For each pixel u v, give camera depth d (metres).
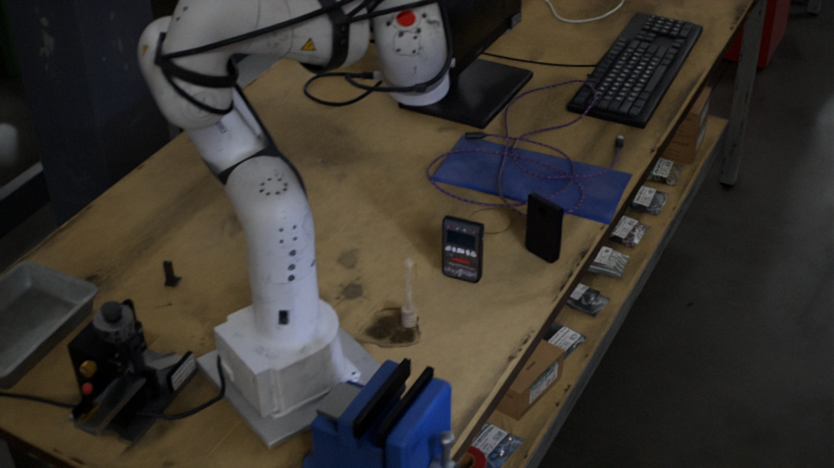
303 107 1.968
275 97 1.999
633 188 1.759
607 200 1.717
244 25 1.066
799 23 3.989
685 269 2.797
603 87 1.973
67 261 1.610
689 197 2.718
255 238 1.233
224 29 1.060
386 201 1.727
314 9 1.099
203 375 1.413
